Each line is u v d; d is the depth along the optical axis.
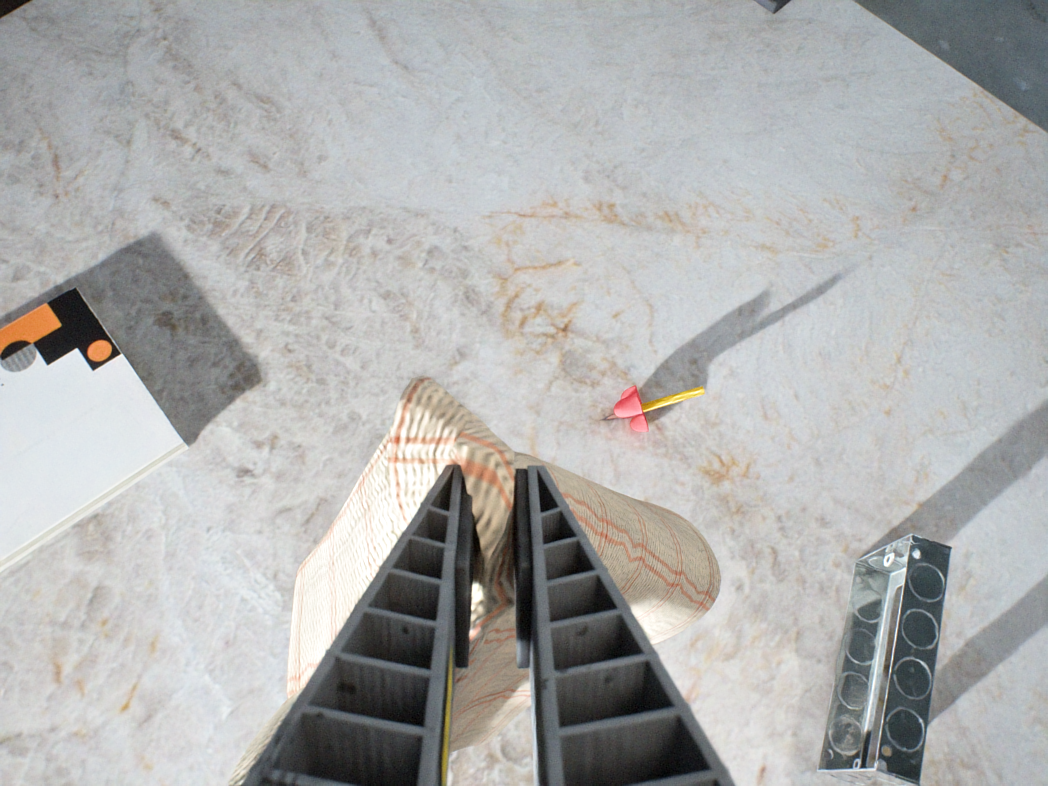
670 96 0.729
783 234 0.678
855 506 0.590
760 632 0.552
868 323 0.649
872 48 0.765
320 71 0.721
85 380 0.582
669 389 0.618
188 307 0.625
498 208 0.674
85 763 0.501
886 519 0.587
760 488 0.592
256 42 0.731
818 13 0.779
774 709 0.533
